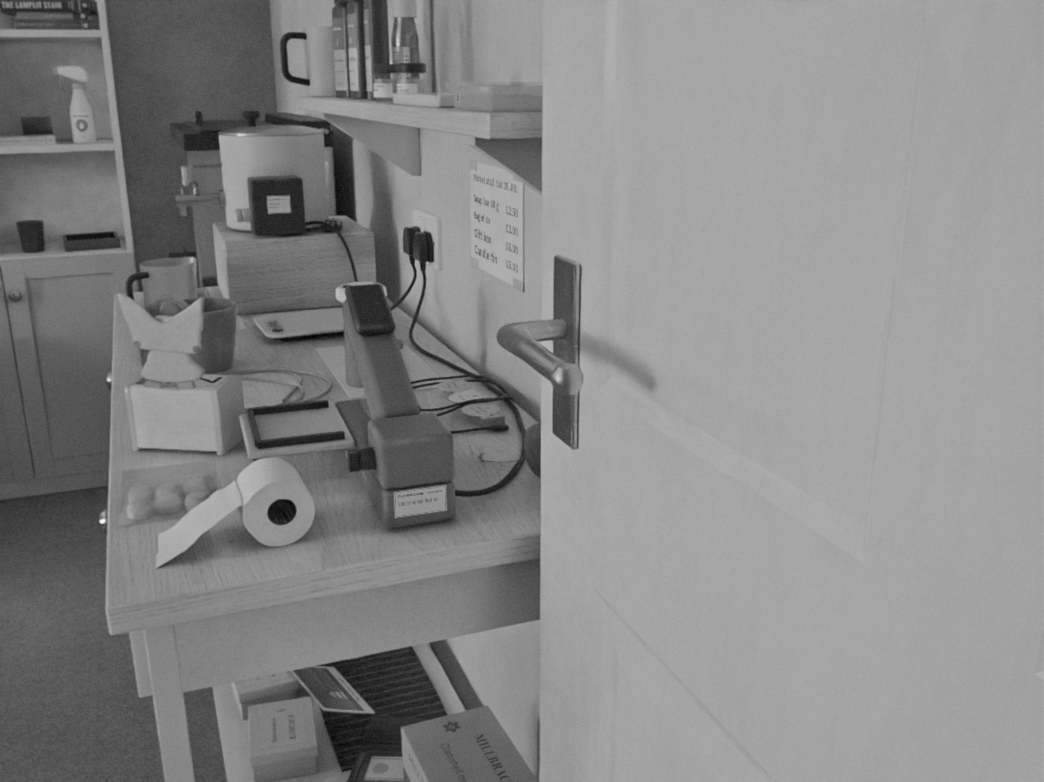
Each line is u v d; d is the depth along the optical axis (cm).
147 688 89.2
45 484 294.9
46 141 273.7
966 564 41.1
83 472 294.2
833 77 45.6
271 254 177.3
